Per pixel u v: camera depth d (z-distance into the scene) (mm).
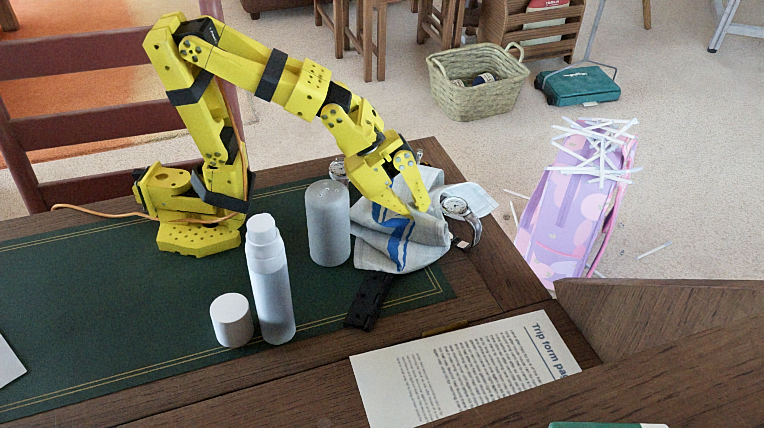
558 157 1403
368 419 513
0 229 682
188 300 608
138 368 547
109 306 600
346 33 2559
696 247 1755
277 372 547
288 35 2747
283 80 519
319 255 633
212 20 522
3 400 521
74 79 2401
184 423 508
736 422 241
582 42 2745
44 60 872
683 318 446
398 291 621
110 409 516
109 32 874
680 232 1802
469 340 576
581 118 1541
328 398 528
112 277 629
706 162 2069
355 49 2654
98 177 998
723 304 406
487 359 560
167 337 573
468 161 2050
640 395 250
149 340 570
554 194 1396
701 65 2599
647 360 263
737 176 2013
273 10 2950
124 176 1010
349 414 517
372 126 574
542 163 2048
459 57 2339
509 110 2288
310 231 618
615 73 2380
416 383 540
